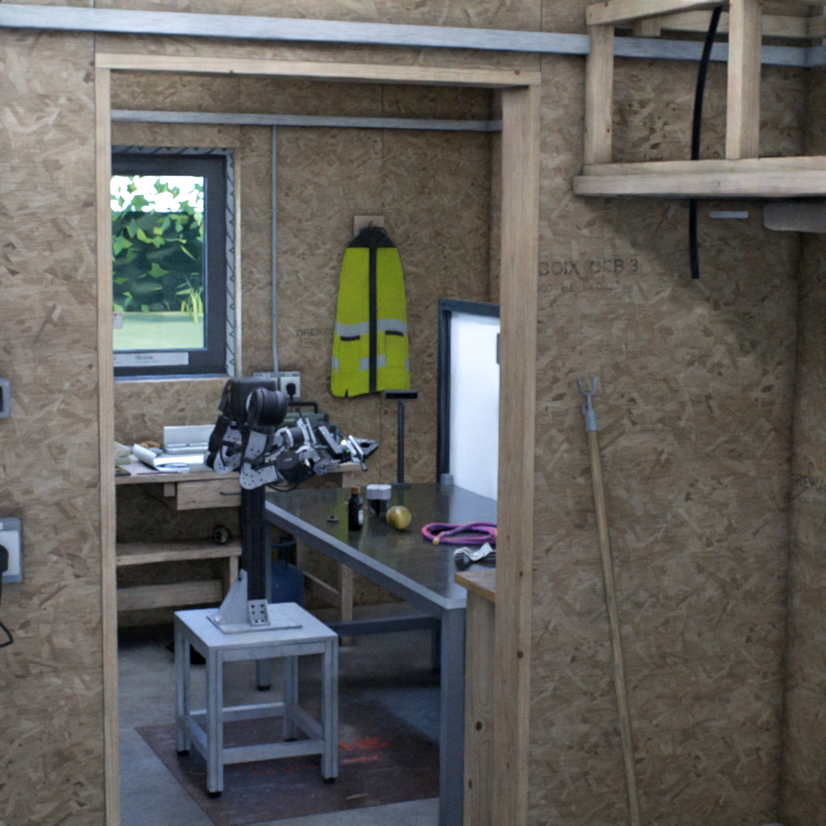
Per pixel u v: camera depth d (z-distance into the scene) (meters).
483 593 4.118
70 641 3.394
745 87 3.142
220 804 4.990
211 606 7.225
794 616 4.057
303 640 5.084
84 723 3.426
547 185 3.697
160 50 3.326
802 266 3.972
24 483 3.320
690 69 3.806
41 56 3.236
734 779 4.087
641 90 3.762
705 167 3.259
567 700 3.873
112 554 3.403
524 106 3.670
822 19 3.787
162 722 5.782
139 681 6.276
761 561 4.042
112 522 3.396
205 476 6.465
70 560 3.375
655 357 3.858
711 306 3.901
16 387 3.292
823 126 3.875
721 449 3.959
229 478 6.515
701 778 4.048
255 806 4.977
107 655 3.424
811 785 4.019
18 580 3.283
